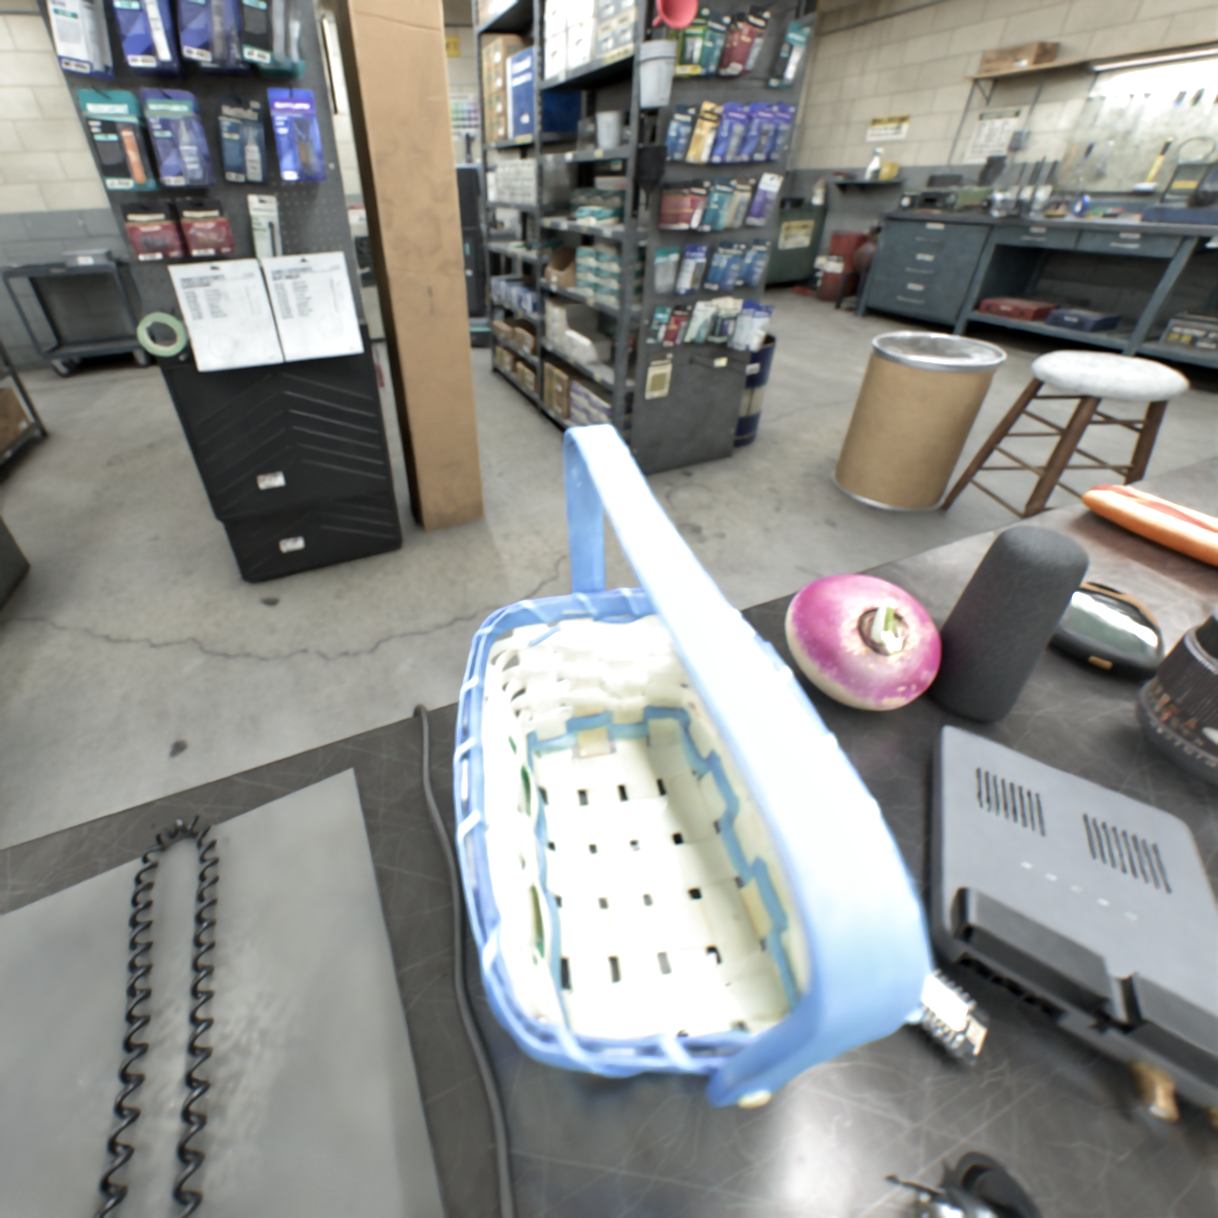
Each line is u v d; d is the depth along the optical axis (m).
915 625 0.344
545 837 0.292
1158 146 3.528
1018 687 0.335
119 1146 0.209
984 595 0.326
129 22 1.161
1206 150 3.347
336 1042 0.234
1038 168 4.133
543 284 2.851
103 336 4.692
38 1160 0.209
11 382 4.344
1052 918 0.244
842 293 5.193
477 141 4.964
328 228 1.589
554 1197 0.198
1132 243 3.246
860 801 0.098
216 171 1.441
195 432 1.639
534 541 2.176
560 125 2.693
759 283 2.300
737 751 0.108
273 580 2.033
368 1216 0.195
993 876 0.259
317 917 0.274
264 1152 0.208
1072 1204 0.192
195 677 1.646
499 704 0.298
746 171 2.044
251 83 1.382
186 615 1.887
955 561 0.495
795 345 4.305
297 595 1.953
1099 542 0.510
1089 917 0.244
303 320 1.537
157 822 0.322
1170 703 0.318
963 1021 0.226
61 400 3.913
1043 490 1.832
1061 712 0.359
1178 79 3.396
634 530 0.180
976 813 0.284
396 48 1.538
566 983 0.250
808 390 3.461
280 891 0.285
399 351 1.902
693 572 0.159
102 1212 0.192
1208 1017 0.201
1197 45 3.169
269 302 1.627
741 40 1.736
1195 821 0.298
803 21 1.860
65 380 4.329
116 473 2.861
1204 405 3.014
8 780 1.381
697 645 0.134
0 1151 0.211
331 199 1.558
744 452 2.763
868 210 5.428
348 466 1.858
